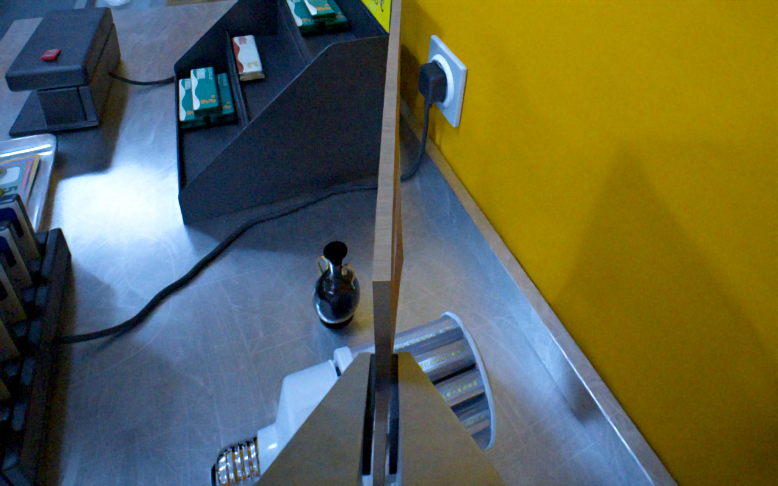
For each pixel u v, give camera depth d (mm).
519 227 478
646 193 328
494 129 504
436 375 327
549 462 349
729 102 268
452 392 316
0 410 293
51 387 340
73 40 633
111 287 429
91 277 434
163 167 579
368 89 562
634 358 348
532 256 461
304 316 436
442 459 87
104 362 370
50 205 499
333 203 570
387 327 109
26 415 294
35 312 355
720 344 281
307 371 322
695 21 284
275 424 302
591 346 392
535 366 419
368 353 135
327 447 89
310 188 579
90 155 576
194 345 395
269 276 469
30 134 591
